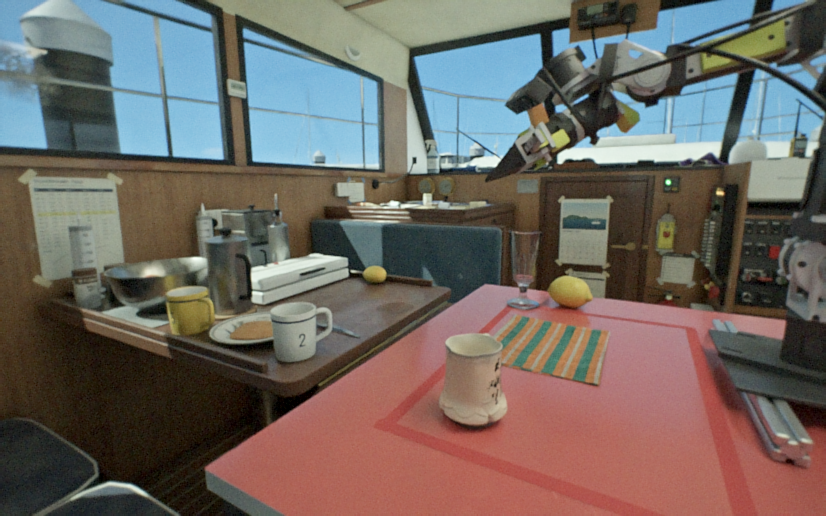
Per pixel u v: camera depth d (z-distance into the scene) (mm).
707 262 1906
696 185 2082
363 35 2257
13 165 1038
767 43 480
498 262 1594
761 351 563
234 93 1593
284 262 1258
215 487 397
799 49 465
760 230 1729
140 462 1390
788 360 524
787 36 474
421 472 394
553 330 764
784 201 1695
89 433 1247
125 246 1298
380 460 412
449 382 469
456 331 775
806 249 495
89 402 1241
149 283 907
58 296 1152
